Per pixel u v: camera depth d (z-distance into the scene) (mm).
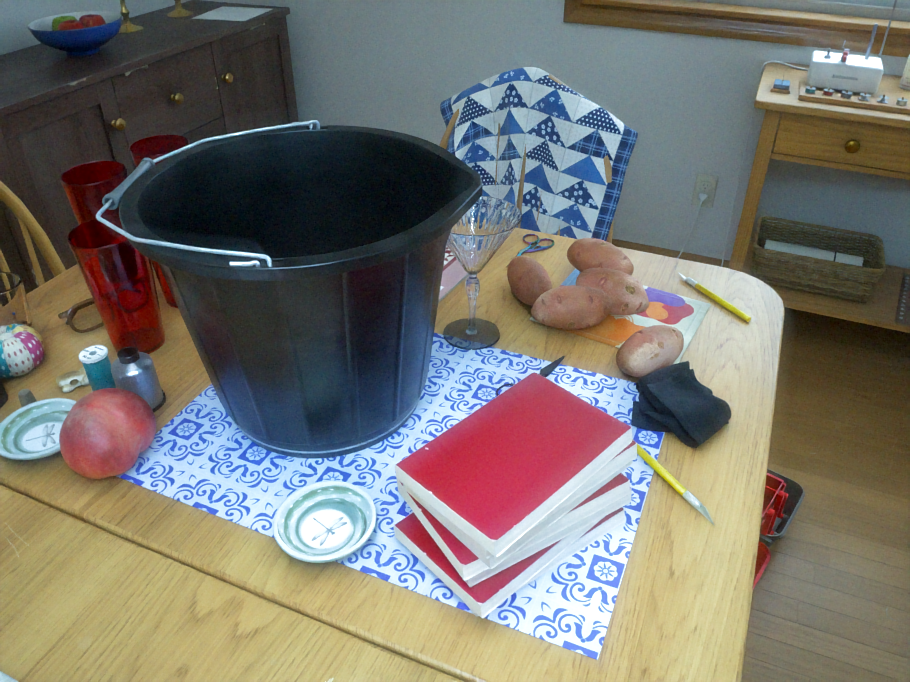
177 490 735
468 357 919
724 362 910
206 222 803
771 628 1440
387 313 667
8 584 642
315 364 669
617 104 2365
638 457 773
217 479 748
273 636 603
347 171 850
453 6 2408
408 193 824
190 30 2245
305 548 664
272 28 2481
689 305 1014
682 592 637
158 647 594
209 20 2361
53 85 1776
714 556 668
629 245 2609
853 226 2268
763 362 910
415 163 802
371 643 600
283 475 753
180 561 670
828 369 2130
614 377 886
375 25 2555
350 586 644
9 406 843
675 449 784
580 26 2280
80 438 705
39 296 1042
